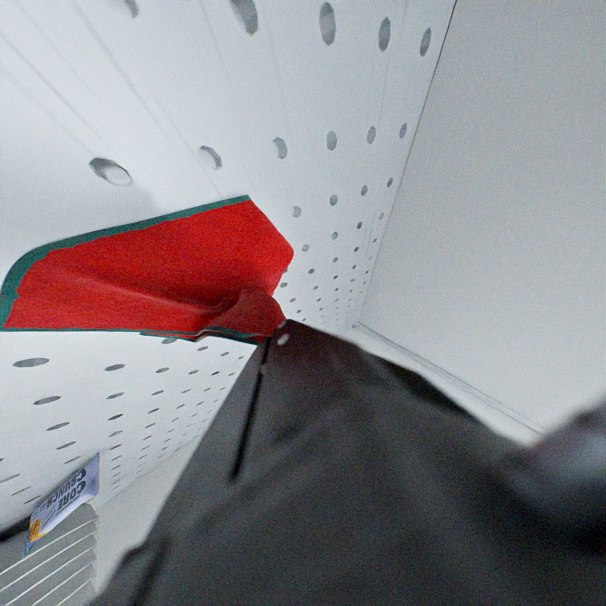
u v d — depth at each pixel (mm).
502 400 419
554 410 325
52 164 66
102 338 125
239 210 112
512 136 131
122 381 166
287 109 96
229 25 68
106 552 344
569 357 230
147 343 152
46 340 105
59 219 76
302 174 128
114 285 97
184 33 63
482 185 162
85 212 79
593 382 234
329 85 100
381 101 124
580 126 111
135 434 255
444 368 496
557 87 107
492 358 331
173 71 67
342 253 244
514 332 257
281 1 71
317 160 127
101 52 57
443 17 110
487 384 410
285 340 59
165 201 93
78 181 72
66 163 68
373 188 186
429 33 113
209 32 66
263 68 80
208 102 78
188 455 445
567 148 120
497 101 124
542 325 222
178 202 96
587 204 132
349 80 104
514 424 415
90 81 59
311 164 126
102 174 80
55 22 51
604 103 102
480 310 267
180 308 139
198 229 110
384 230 271
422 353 518
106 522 374
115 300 111
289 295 238
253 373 58
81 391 146
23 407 126
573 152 120
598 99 102
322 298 314
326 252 218
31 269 80
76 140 65
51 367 118
